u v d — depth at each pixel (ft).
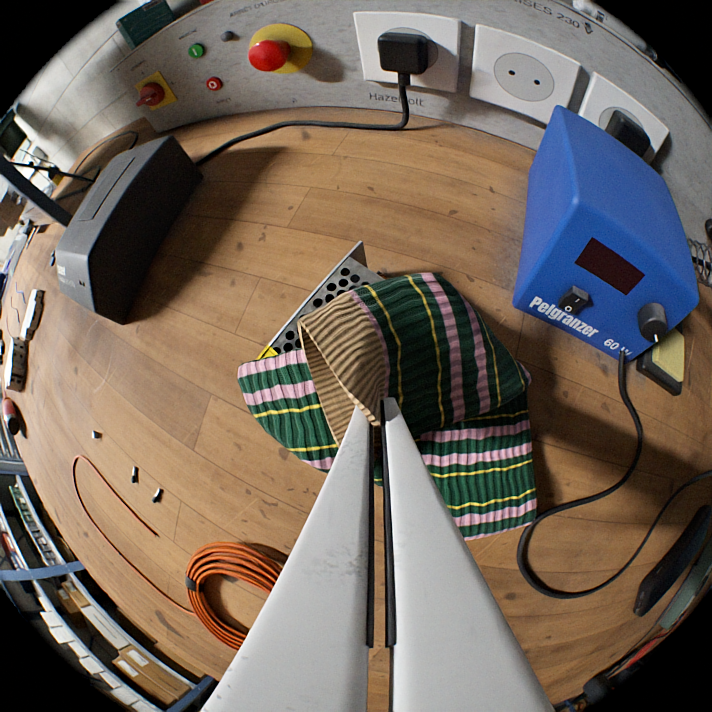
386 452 0.255
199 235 0.676
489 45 0.316
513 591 0.398
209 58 0.500
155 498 0.522
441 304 0.354
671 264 0.234
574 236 0.329
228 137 0.787
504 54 0.324
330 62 0.543
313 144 0.705
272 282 0.608
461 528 0.401
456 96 0.559
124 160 0.545
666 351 0.393
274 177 0.688
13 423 0.613
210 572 0.446
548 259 0.394
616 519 0.388
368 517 0.194
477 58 0.377
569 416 0.472
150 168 0.520
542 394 0.490
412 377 0.355
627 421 0.441
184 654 0.396
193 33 0.342
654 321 0.298
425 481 0.218
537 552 0.415
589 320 0.444
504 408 0.471
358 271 0.453
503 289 0.545
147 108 0.731
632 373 0.461
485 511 0.406
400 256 0.586
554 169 0.370
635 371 0.460
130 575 0.484
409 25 0.334
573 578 0.372
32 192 0.490
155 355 0.612
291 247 0.623
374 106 0.703
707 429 0.345
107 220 0.470
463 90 0.527
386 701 0.322
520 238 0.565
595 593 0.335
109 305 0.569
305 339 0.329
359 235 0.608
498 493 0.417
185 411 0.570
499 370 0.394
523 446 0.447
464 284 0.557
